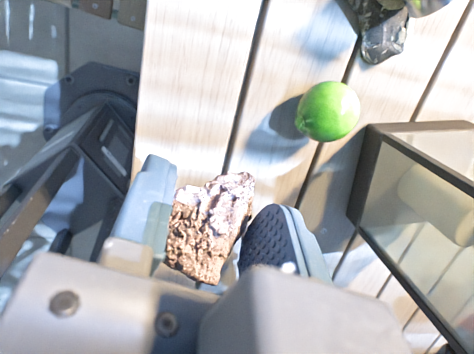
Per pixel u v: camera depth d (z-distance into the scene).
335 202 0.371
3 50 0.860
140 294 0.057
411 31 0.270
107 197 0.626
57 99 0.903
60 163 0.506
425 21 0.284
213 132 0.301
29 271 0.051
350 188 0.365
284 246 0.109
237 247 0.379
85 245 1.225
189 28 0.253
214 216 0.115
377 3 0.251
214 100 0.286
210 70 0.272
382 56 0.282
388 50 0.278
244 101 0.293
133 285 0.058
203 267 0.113
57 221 0.633
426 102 0.326
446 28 0.291
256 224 0.134
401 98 0.319
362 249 0.420
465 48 0.304
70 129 0.727
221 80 0.278
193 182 0.324
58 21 0.850
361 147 0.336
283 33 0.268
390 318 0.053
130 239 0.073
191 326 0.057
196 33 0.256
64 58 0.896
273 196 0.351
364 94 0.309
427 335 0.565
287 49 0.275
